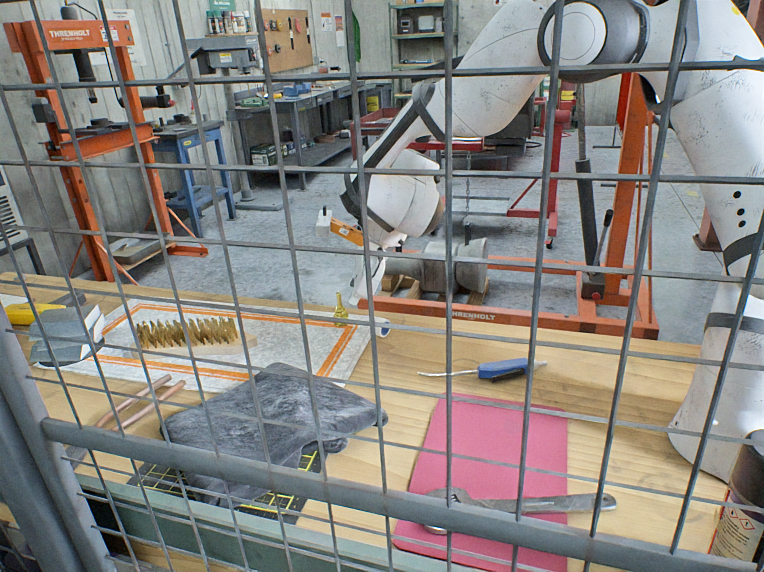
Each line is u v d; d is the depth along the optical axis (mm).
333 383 875
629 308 282
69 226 3612
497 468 733
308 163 5575
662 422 803
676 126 613
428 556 619
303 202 5042
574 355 976
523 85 701
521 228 4098
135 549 670
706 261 3382
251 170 319
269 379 875
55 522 564
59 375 464
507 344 1021
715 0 552
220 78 299
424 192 879
